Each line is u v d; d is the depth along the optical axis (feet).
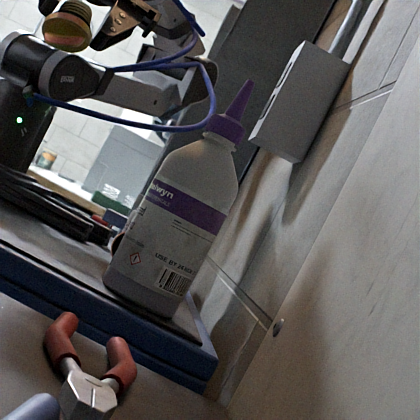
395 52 2.451
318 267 1.742
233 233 4.042
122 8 3.146
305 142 3.108
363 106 2.520
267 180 3.820
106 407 1.224
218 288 3.574
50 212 3.213
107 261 2.978
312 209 2.489
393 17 2.772
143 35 3.265
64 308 2.103
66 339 1.513
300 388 1.419
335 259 1.640
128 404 1.478
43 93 3.345
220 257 4.056
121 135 18.531
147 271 2.224
